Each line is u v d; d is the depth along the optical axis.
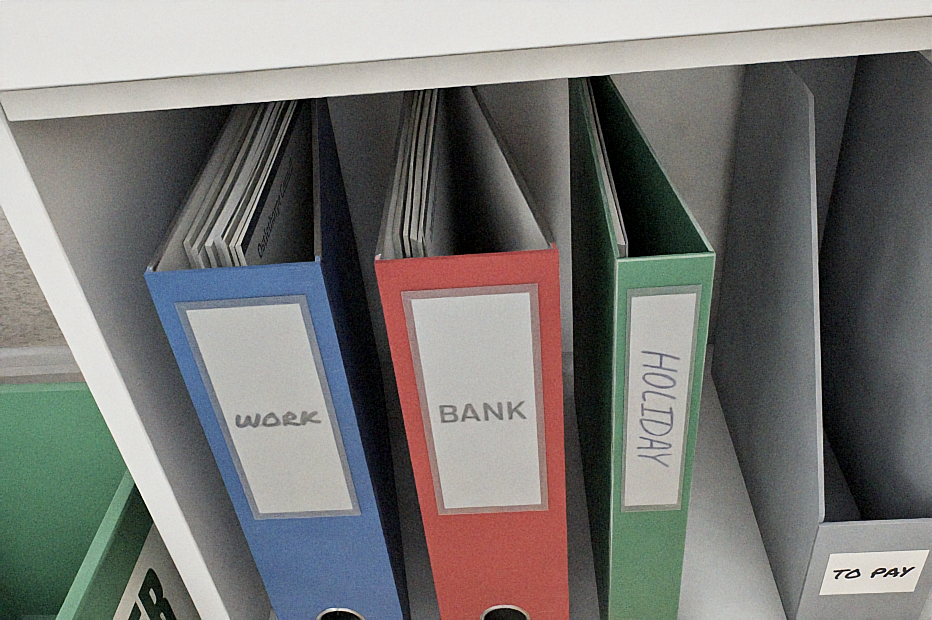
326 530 0.460
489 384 0.390
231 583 0.527
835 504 0.622
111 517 0.465
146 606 0.508
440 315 0.366
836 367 0.643
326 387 0.395
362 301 0.633
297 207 0.502
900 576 0.508
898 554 0.495
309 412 0.406
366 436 0.449
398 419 0.735
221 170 0.450
